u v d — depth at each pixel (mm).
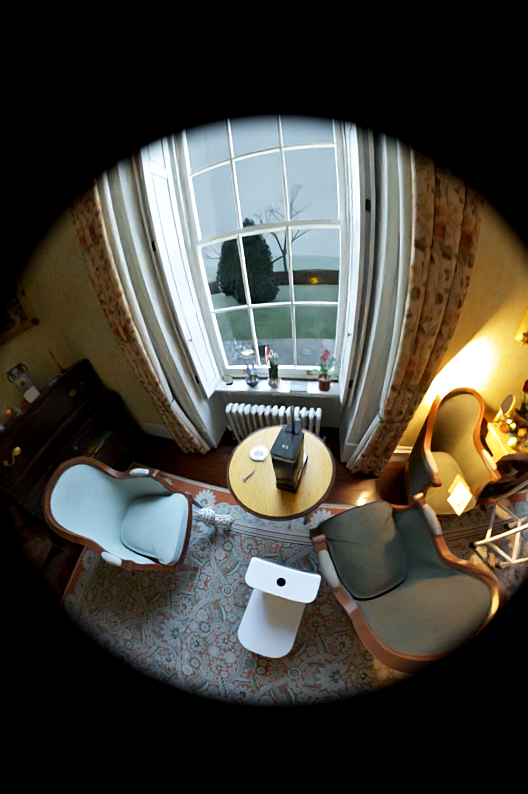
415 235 348
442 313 515
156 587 808
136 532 796
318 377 1395
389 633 252
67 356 1213
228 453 1777
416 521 668
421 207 267
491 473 666
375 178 353
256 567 541
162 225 615
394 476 1403
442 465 971
